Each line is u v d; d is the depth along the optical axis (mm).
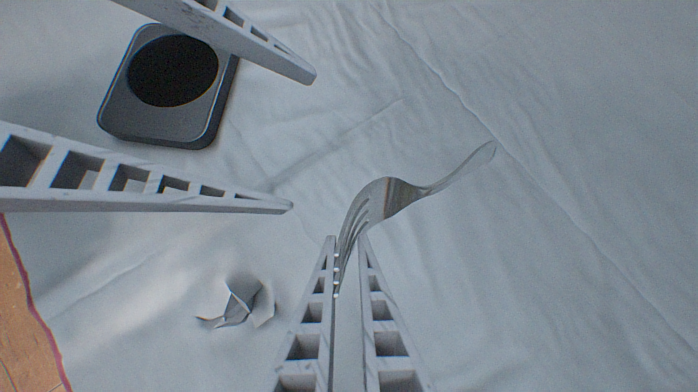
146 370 211
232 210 95
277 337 221
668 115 297
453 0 332
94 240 237
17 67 282
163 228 238
